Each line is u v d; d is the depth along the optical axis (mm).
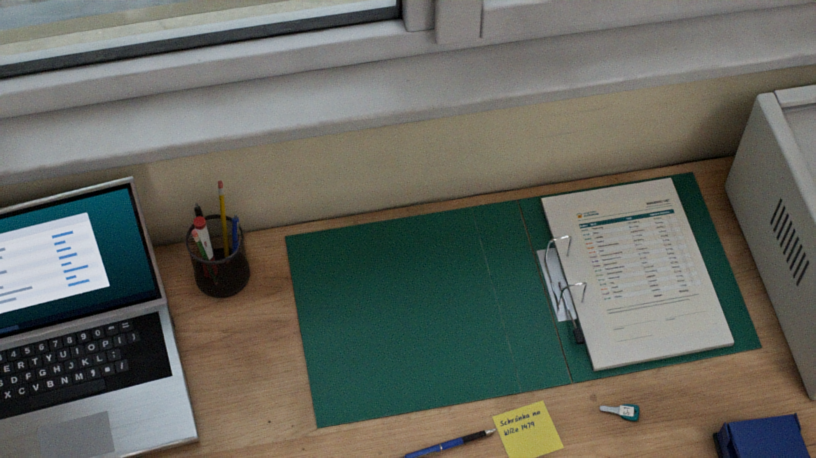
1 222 1586
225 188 1751
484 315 1745
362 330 1732
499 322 1738
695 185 1875
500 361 1703
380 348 1715
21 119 1649
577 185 1878
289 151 1709
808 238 1586
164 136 1630
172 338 1709
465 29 1650
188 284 1779
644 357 1694
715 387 1679
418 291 1768
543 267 1789
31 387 1663
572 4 1648
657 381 1686
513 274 1784
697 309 1738
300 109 1655
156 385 1667
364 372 1694
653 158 1894
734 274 1785
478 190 1876
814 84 1813
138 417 1639
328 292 1768
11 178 1608
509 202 1857
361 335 1727
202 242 1702
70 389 1661
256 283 1780
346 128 1660
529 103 1690
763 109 1669
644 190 1858
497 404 1668
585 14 1669
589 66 1699
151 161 1638
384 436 1641
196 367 1701
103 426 1631
